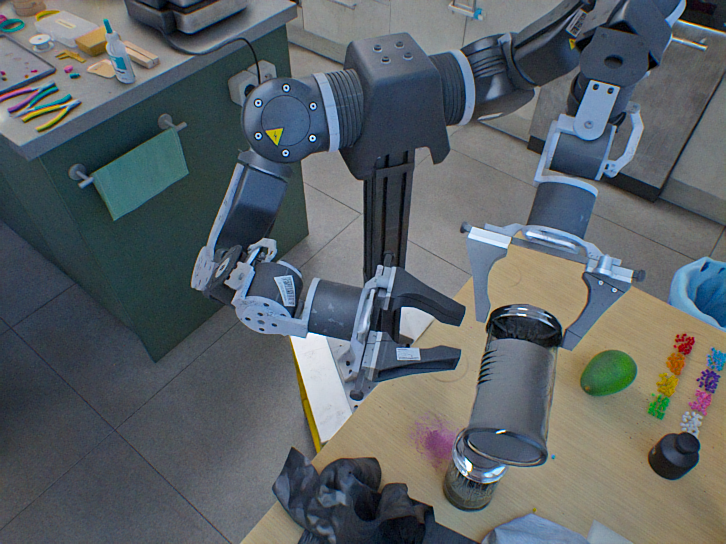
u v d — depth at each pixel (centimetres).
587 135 51.6
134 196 135.1
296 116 68.7
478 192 237.9
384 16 261.1
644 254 214.7
